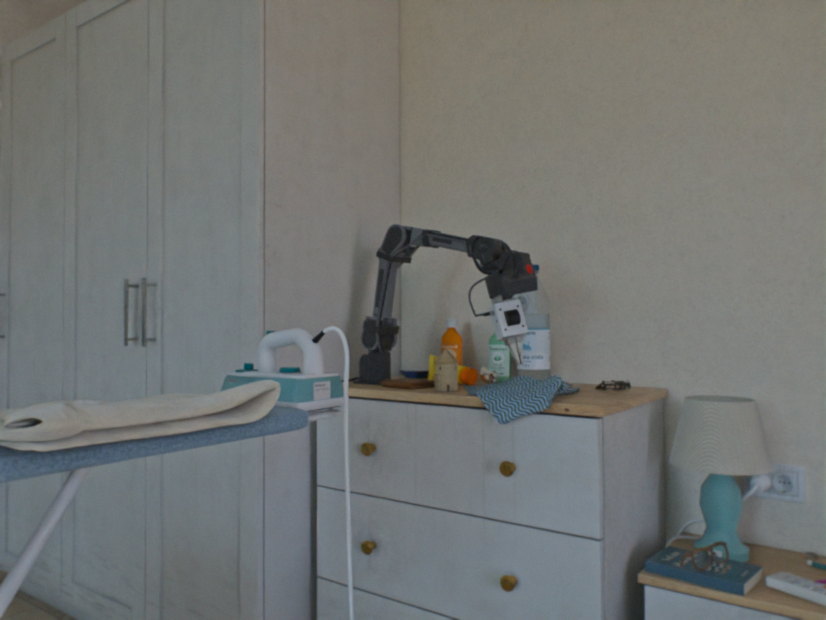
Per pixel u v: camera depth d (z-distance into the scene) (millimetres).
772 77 1558
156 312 1976
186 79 1921
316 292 1876
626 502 1449
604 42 1799
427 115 2142
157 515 1956
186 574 1882
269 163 1745
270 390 944
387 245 1773
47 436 692
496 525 1467
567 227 1853
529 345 1777
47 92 2416
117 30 2144
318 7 1902
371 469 1679
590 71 1821
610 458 1376
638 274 1735
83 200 2253
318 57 1899
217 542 1803
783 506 1530
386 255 1763
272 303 1745
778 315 1543
